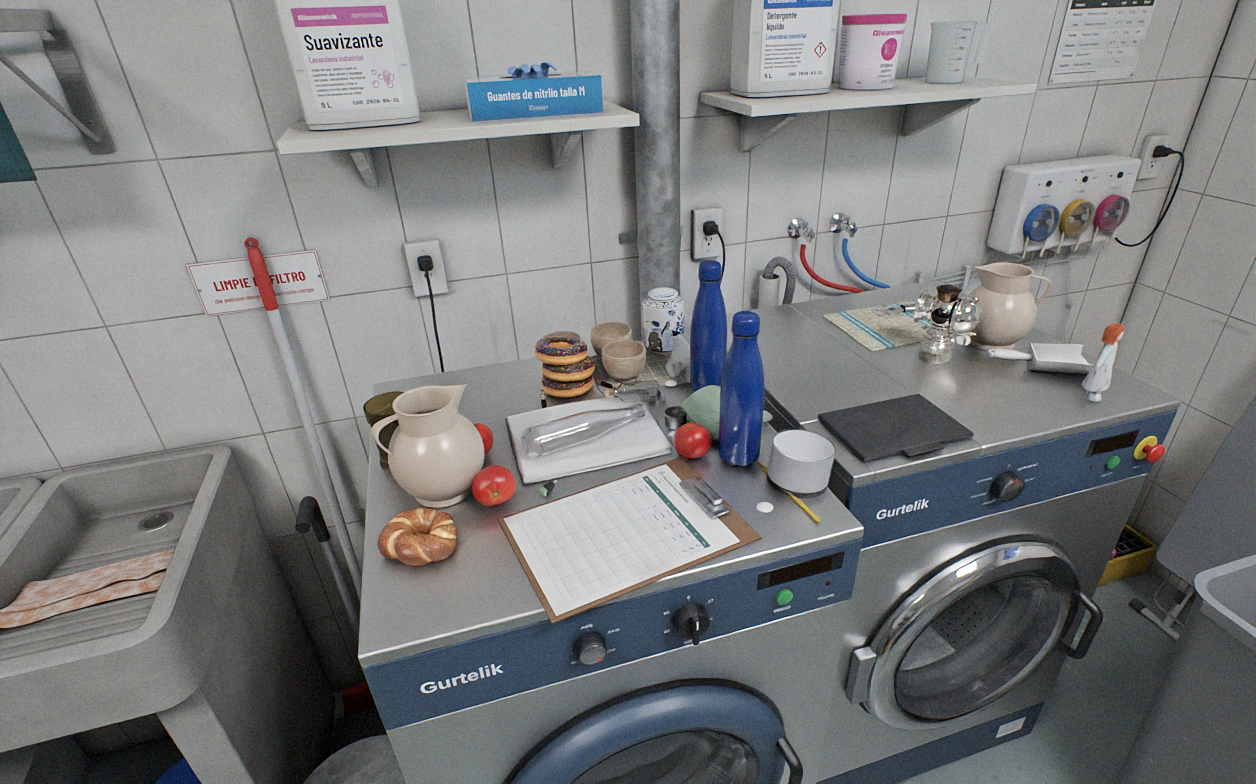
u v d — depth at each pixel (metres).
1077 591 1.395
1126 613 2.163
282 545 1.708
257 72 1.219
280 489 1.631
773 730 1.098
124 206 1.257
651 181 1.434
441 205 1.425
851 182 1.695
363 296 1.468
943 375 1.357
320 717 1.802
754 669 1.071
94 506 1.476
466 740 0.943
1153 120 1.888
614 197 1.529
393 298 1.490
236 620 1.374
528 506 1.039
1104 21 1.685
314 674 1.822
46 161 1.190
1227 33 1.817
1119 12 1.686
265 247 1.362
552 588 0.885
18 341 1.311
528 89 1.176
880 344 1.477
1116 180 1.828
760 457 1.132
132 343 1.374
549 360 1.278
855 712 1.451
